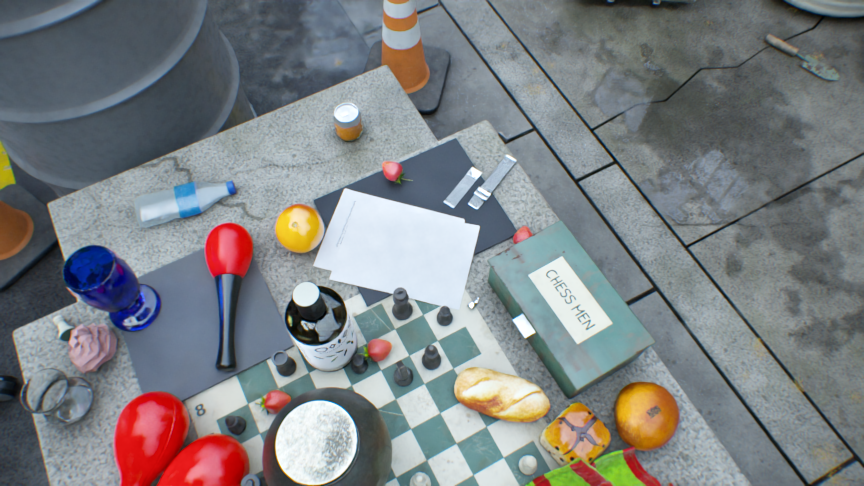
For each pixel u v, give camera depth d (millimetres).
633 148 1977
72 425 912
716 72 2106
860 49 2139
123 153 1529
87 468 885
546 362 921
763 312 1732
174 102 1512
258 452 891
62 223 1393
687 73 2106
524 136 2003
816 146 1969
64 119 1366
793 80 2085
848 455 1565
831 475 1544
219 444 820
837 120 2011
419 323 972
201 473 795
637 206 1884
